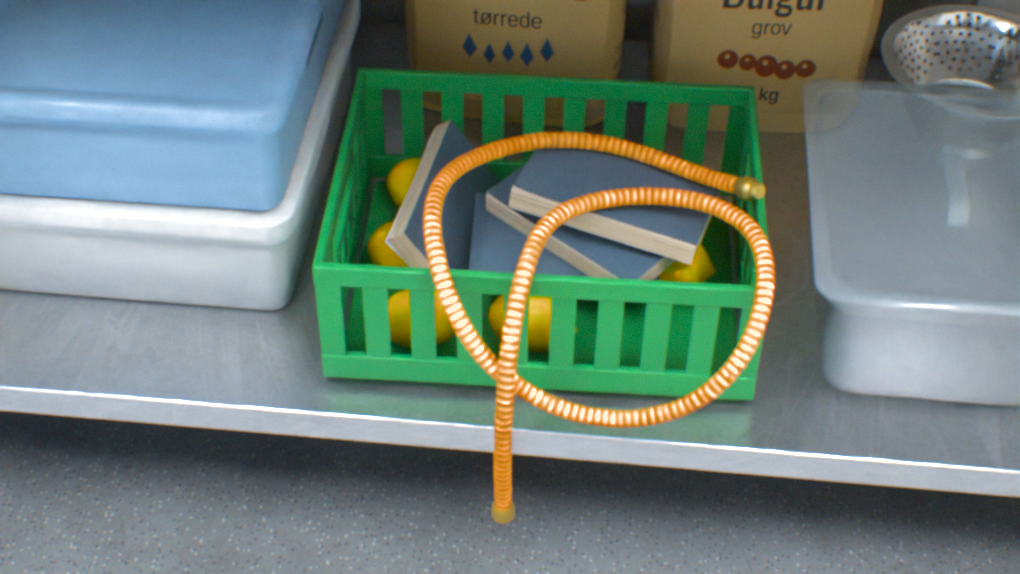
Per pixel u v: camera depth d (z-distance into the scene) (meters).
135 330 1.492
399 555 1.570
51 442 1.673
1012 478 1.382
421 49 1.689
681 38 1.645
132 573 1.549
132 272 1.491
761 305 1.307
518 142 1.456
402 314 1.429
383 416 1.415
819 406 1.431
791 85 1.679
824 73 1.668
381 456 1.665
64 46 1.407
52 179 1.423
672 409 1.325
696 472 1.654
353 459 1.661
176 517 1.601
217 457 1.661
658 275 1.434
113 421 1.696
